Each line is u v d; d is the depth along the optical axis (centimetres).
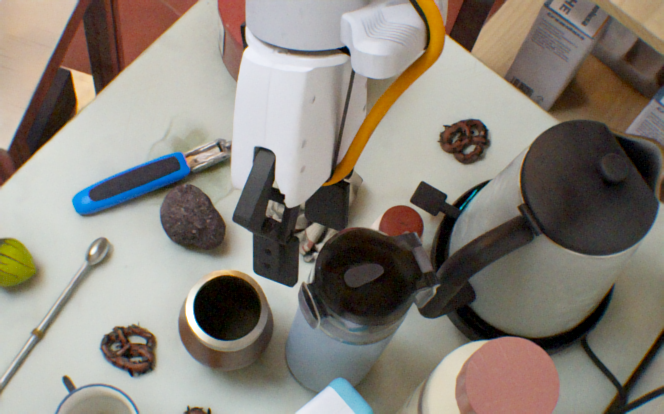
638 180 88.7
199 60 113.0
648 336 107.2
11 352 99.8
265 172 66.8
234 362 95.4
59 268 103.3
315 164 68.4
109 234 105.1
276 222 69.5
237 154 67.9
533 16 143.3
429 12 62.3
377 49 59.9
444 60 116.2
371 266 79.9
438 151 112.2
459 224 102.9
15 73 131.4
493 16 142.7
